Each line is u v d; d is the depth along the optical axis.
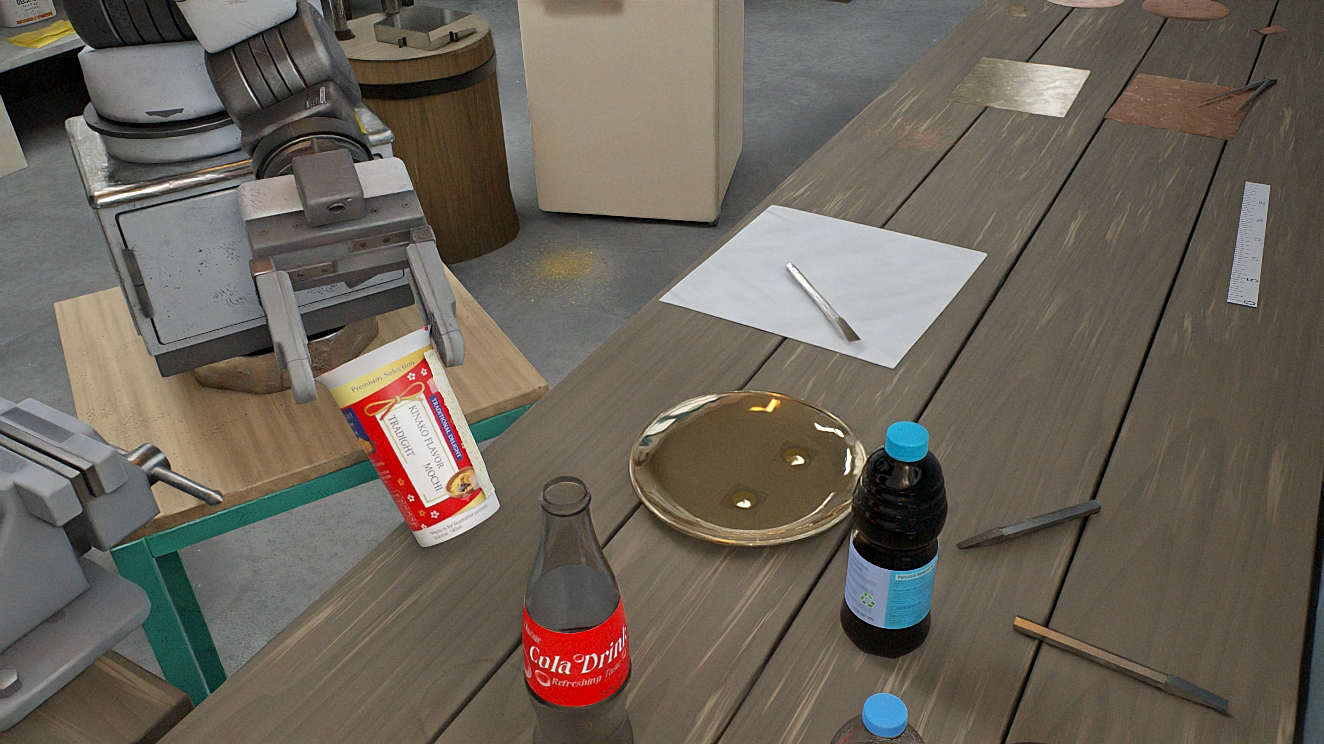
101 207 0.884
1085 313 1.039
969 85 1.554
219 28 0.641
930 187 1.279
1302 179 1.270
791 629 0.721
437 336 0.602
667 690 0.682
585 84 2.856
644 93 2.837
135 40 0.900
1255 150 1.342
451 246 2.881
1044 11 1.842
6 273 2.926
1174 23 1.769
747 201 3.172
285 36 0.651
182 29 0.896
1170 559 0.765
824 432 0.883
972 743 0.644
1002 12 1.844
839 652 0.704
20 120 3.879
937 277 1.100
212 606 1.892
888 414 0.914
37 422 0.725
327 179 0.591
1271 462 0.849
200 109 0.916
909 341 1.003
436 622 0.735
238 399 1.048
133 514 0.765
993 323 1.029
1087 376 0.953
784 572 0.764
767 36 4.448
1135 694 0.670
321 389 1.058
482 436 1.046
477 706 0.675
